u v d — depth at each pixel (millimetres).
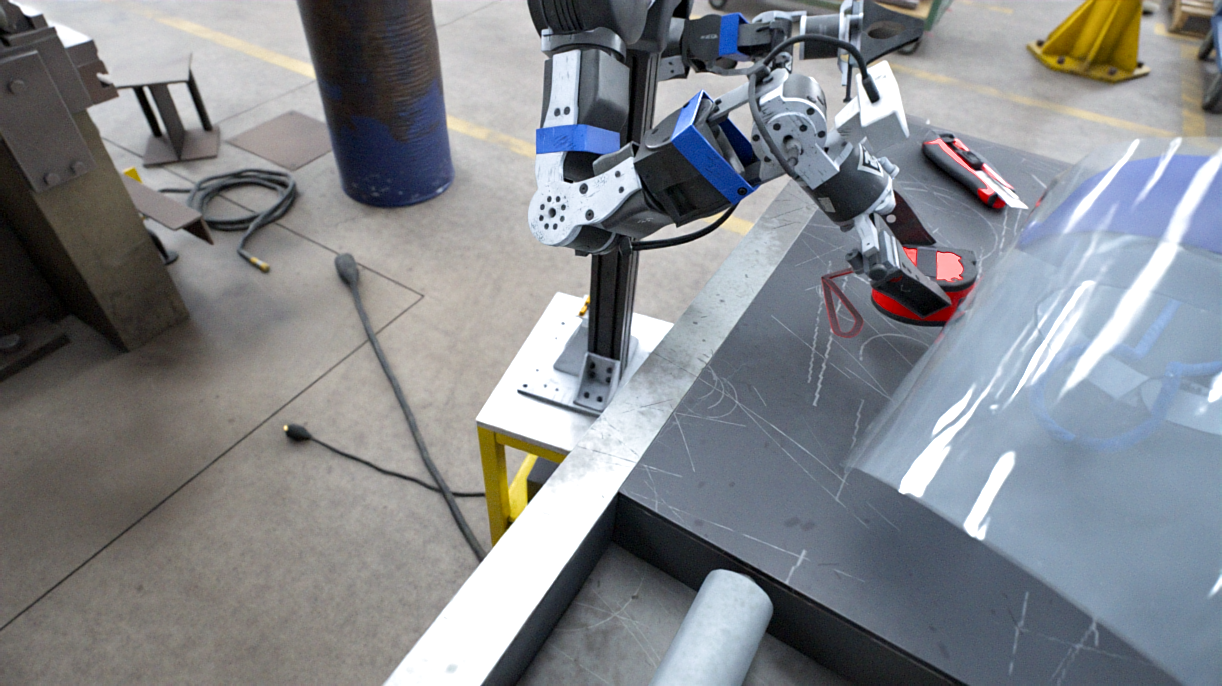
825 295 600
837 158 524
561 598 497
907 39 904
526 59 3419
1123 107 3267
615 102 635
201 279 2113
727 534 492
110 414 1724
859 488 525
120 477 1592
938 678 435
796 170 528
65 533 1486
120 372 1826
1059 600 465
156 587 1407
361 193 2417
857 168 530
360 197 2433
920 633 445
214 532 1500
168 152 2626
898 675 457
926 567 479
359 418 1743
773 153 485
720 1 4003
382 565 1459
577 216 607
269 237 2280
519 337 1978
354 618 1376
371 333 1942
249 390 1797
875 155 905
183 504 1547
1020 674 429
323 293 2086
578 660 499
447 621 439
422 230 2340
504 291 2124
